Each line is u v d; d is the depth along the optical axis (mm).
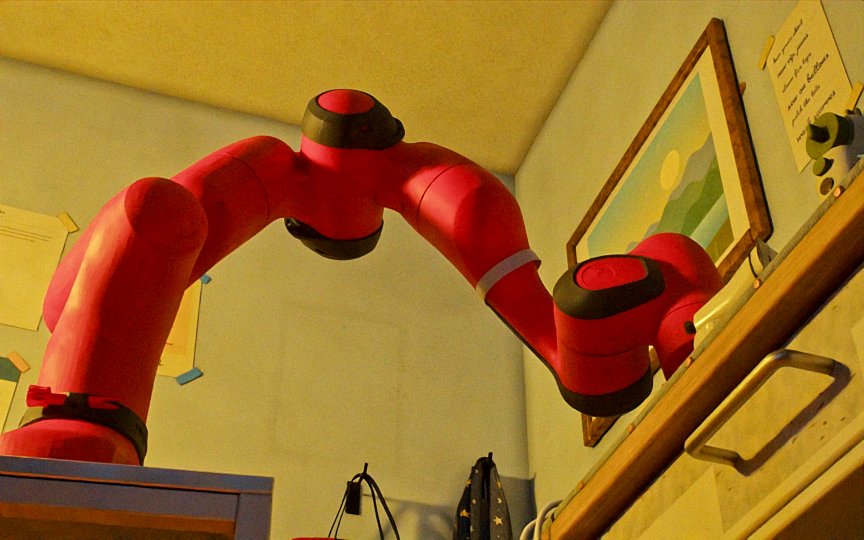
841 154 912
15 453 1005
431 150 1470
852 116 942
